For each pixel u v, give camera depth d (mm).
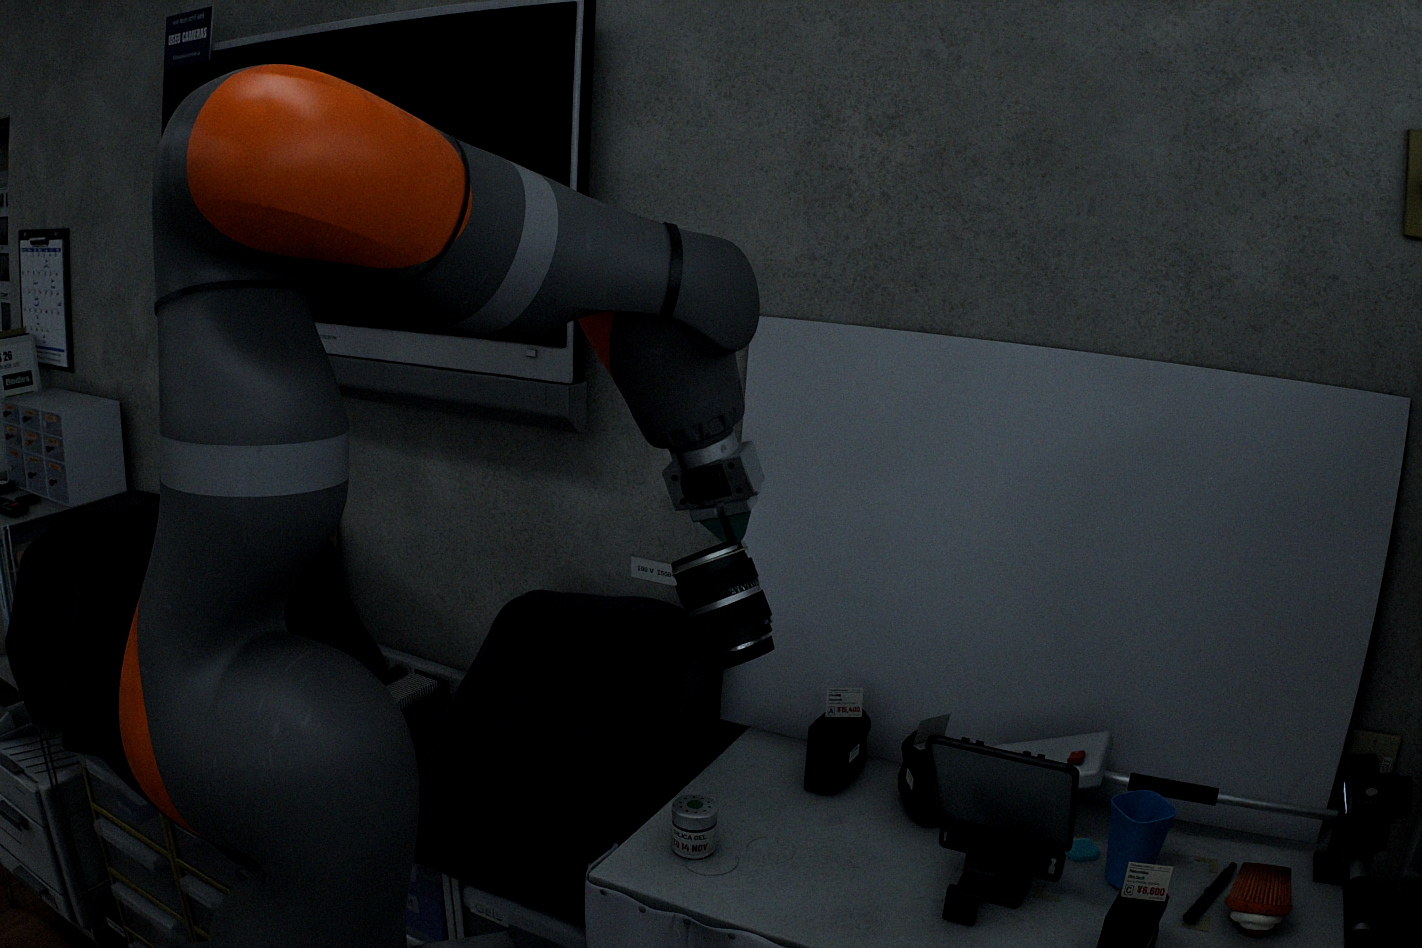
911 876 1130
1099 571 1239
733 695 1474
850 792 1306
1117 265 1186
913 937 1023
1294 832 1155
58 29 2001
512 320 826
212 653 706
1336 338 1086
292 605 1596
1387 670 1118
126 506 1825
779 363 1389
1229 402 1150
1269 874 974
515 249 784
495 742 1384
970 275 1267
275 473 670
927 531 1329
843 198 1318
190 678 693
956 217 1260
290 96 604
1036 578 1274
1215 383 1155
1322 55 1027
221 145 603
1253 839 1167
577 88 1343
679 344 930
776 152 1344
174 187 641
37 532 1942
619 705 1371
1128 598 1227
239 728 680
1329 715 1127
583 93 1357
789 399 1389
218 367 662
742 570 1030
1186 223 1141
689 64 1370
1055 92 1176
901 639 1359
